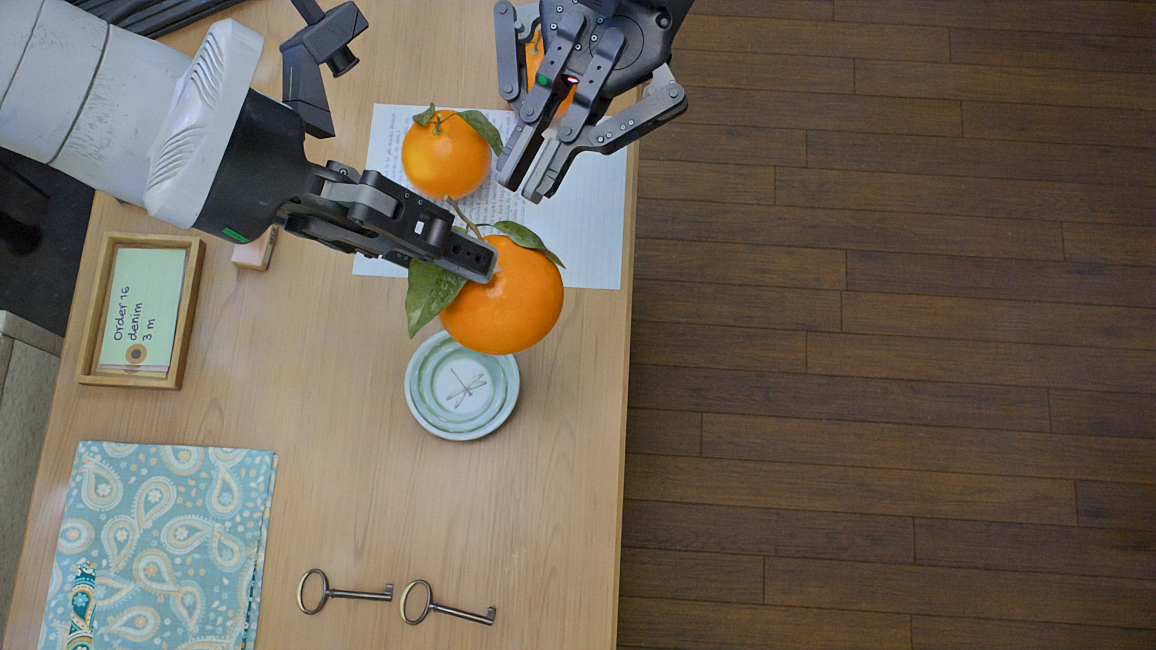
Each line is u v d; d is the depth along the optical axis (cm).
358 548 76.1
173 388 78.4
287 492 77.3
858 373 169.6
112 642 73.8
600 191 84.2
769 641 157.5
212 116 38.5
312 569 75.1
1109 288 173.7
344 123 86.1
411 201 45.6
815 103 183.8
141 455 77.3
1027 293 173.5
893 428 167.0
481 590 75.2
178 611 74.4
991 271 174.6
